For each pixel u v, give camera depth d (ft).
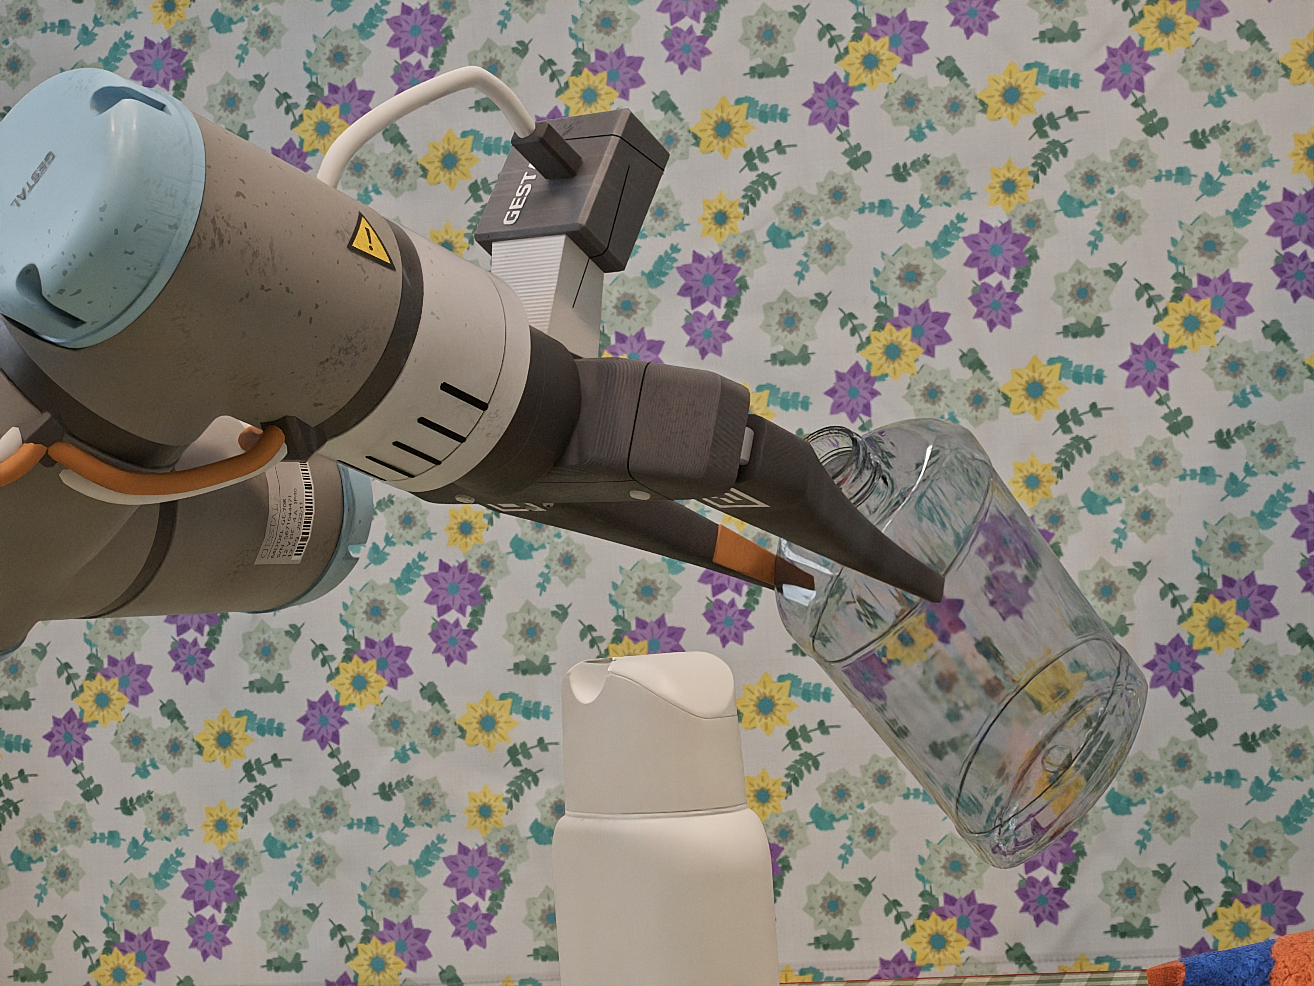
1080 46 4.003
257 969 4.282
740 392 2.285
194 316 1.964
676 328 4.144
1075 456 3.986
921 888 4.023
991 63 4.035
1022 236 4.016
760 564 2.744
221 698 4.311
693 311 4.138
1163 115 3.970
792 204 4.104
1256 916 3.901
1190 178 3.957
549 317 2.329
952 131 4.047
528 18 4.219
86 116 1.927
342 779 4.256
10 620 2.102
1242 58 3.944
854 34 4.089
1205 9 3.959
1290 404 3.911
